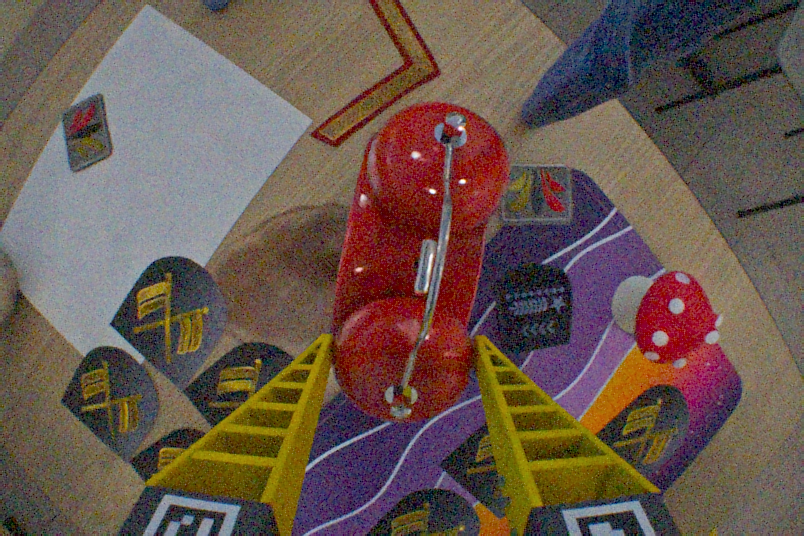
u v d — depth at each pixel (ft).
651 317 0.778
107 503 0.952
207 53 0.898
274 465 0.297
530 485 0.275
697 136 3.456
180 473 0.289
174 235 0.920
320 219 0.932
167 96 0.900
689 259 0.975
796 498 3.799
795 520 3.830
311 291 0.940
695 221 0.970
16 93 3.168
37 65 3.164
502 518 0.987
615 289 0.964
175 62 0.896
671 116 3.435
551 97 0.719
